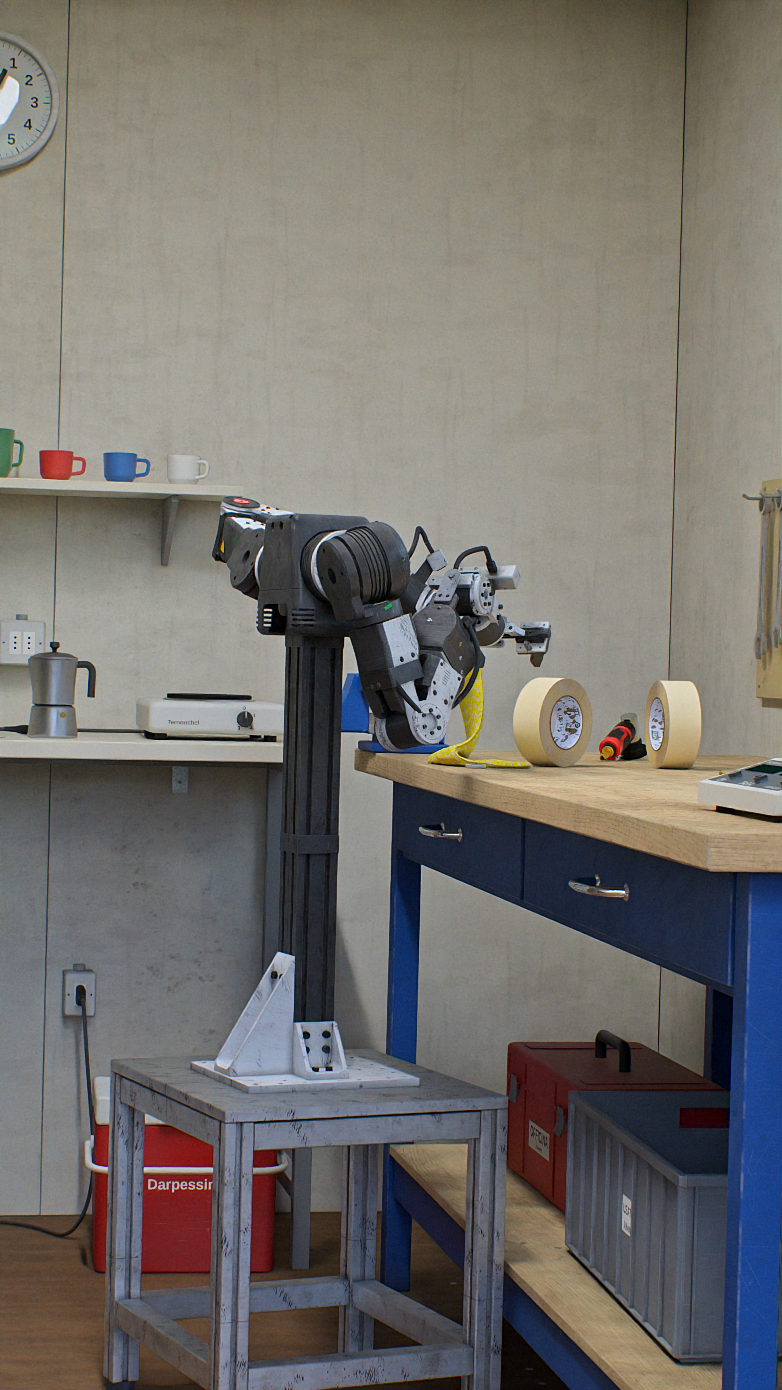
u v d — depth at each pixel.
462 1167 4.331
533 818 3.322
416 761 4.090
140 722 4.818
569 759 4.036
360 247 5.126
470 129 5.159
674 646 5.222
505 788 3.474
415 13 5.135
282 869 3.761
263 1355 4.099
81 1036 5.063
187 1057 3.910
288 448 5.109
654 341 5.234
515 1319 3.646
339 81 5.112
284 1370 3.518
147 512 5.064
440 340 5.158
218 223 5.076
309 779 3.728
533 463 5.196
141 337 5.055
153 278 5.056
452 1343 3.654
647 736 4.116
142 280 5.053
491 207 5.170
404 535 5.153
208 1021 5.106
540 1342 3.508
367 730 4.420
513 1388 3.952
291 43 5.094
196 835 5.094
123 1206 3.848
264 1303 3.945
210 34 5.066
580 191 5.201
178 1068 3.806
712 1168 3.767
